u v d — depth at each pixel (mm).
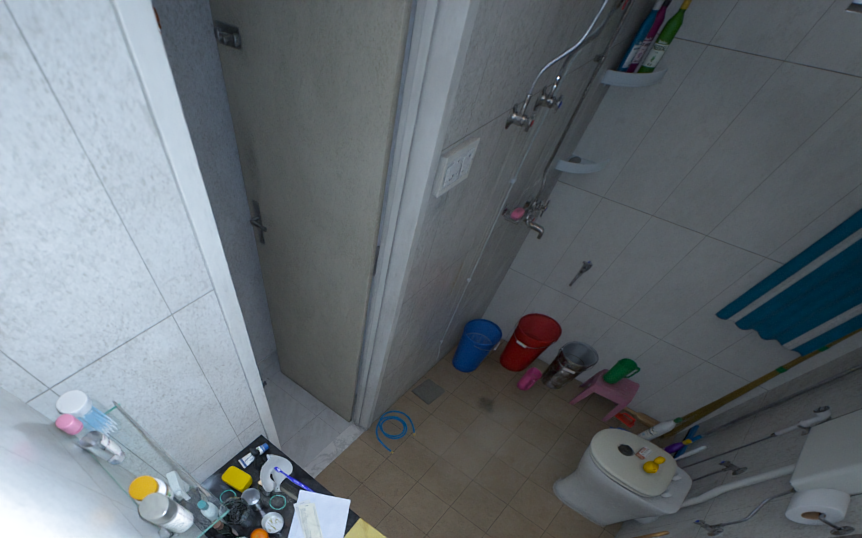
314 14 732
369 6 661
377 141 826
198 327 637
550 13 781
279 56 843
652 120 1312
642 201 1480
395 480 1937
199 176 458
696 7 1098
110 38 329
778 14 1020
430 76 695
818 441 1057
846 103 1043
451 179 896
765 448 1368
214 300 623
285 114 941
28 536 207
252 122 1034
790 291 1325
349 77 771
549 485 1918
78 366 519
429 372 2283
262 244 1427
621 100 1329
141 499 464
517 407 2154
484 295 2046
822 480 972
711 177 1312
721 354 1659
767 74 1096
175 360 649
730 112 1187
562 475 1945
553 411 2139
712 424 1816
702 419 1911
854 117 1050
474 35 660
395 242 1021
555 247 1815
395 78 716
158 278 520
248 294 1773
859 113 1041
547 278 1946
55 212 384
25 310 423
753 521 1162
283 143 1011
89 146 368
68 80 328
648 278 1646
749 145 1207
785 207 1246
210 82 1076
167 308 564
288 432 2082
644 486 1424
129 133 385
